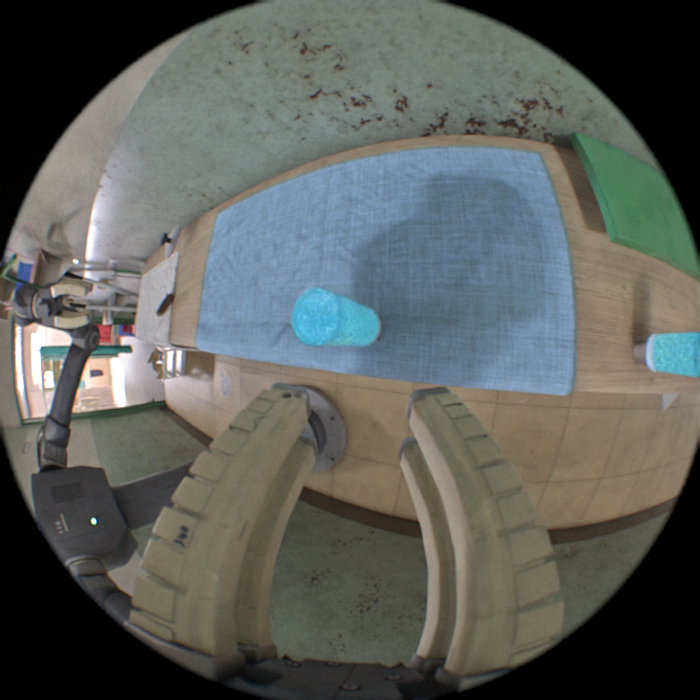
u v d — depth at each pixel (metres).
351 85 0.112
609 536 0.337
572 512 0.613
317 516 1.030
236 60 0.061
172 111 0.093
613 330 0.109
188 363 1.890
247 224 0.280
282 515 0.072
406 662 0.191
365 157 0.203
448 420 0.074
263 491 0.059
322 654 0.238
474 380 0.167
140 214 0.276
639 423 0.462
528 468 0.778
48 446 0.184
